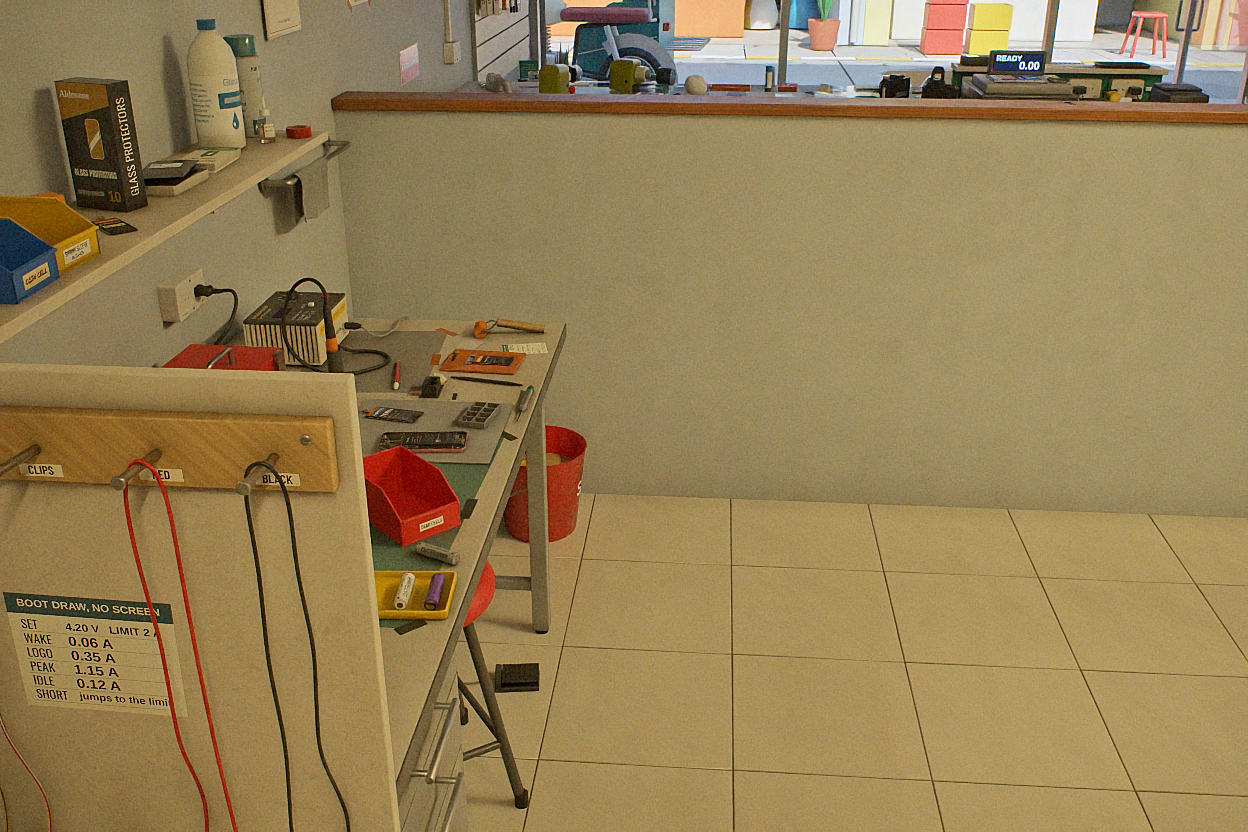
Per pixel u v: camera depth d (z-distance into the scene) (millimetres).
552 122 3068
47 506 968
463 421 2053
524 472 3115
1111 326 3169
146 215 1759
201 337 2342
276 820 1089
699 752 2449
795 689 2643
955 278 3151
